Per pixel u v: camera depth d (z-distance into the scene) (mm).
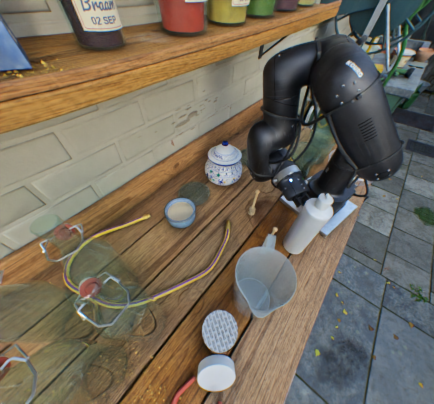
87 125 423
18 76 215
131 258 526
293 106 408
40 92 194
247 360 403
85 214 505
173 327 432
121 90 250
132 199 612
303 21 534
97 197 532
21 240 438
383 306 1314
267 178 539
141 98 491
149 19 417
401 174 2172
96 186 515
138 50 299
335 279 1405
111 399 362
